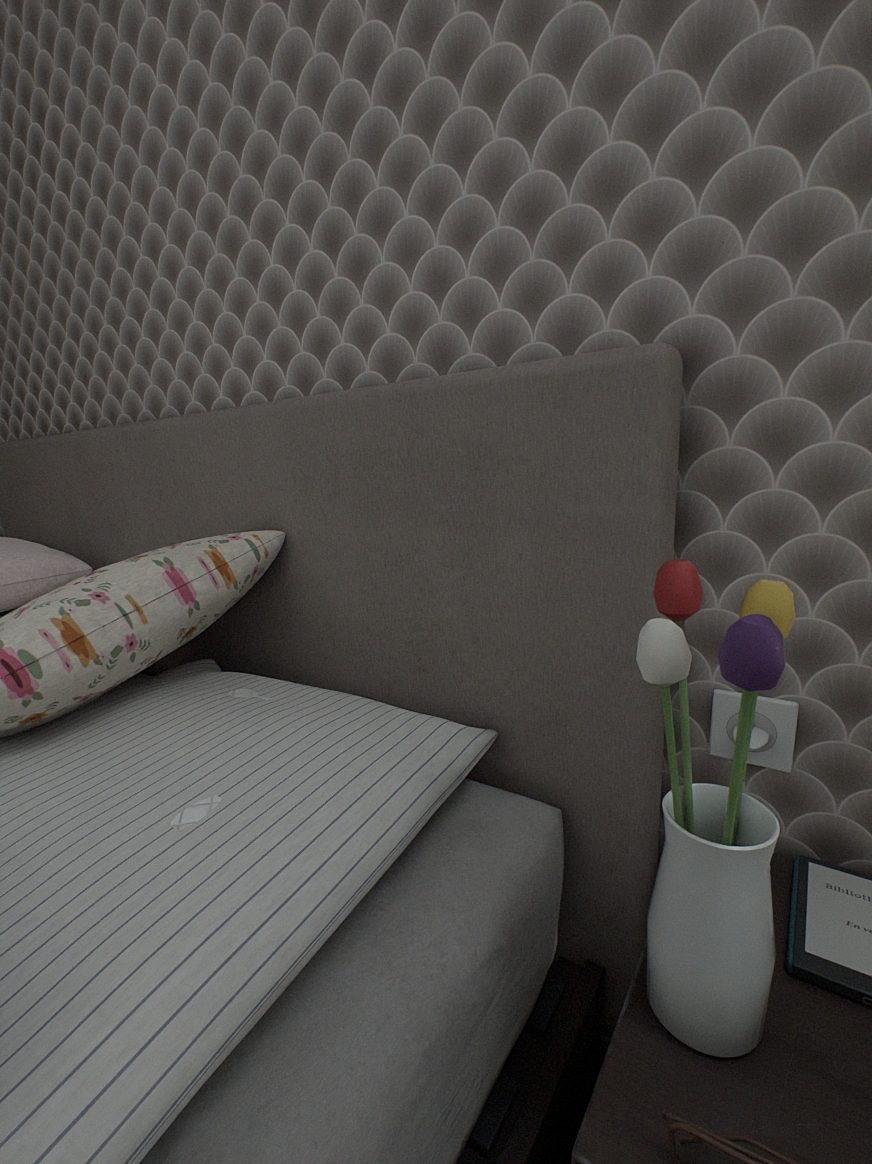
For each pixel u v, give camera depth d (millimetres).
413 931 527
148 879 439
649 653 376
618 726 657
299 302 858
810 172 494
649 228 574
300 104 770
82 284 1176
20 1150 293
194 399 1061
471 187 666
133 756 612
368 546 810
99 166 1048
